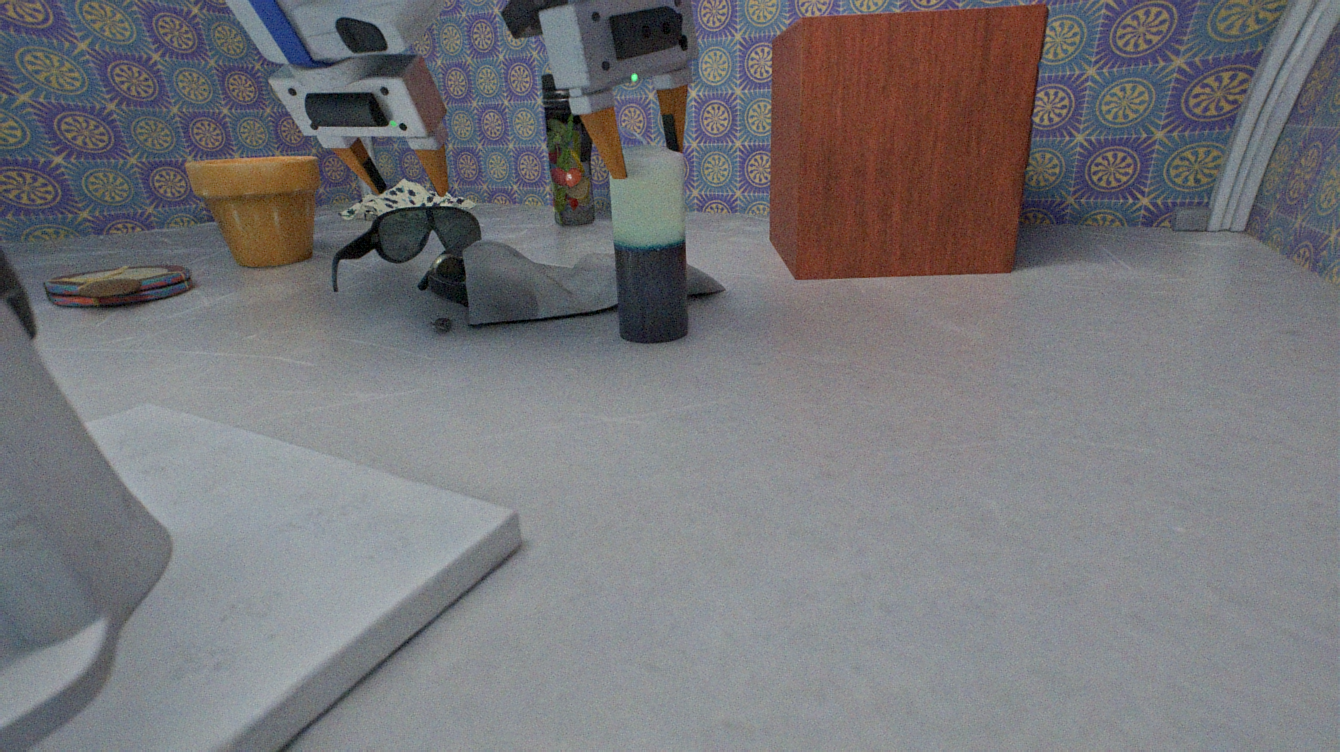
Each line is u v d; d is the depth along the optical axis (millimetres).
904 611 248
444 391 462
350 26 447
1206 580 263
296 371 510
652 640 239
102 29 1152
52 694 205
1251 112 818
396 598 239
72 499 227
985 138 667
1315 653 238
